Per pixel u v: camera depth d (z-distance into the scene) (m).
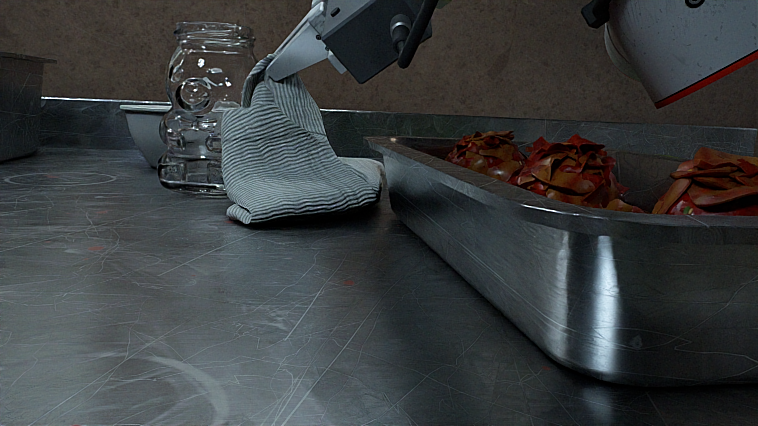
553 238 0.156
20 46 0.730
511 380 0.163
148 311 0.202
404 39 0.294
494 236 0.200
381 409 0.145
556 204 0.147
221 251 0.283
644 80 0.318
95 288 0.222
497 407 0.148
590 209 0.142
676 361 0.154
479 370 0.169
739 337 0.155
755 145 0.931
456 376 0.164
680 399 0.157
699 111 0.904
